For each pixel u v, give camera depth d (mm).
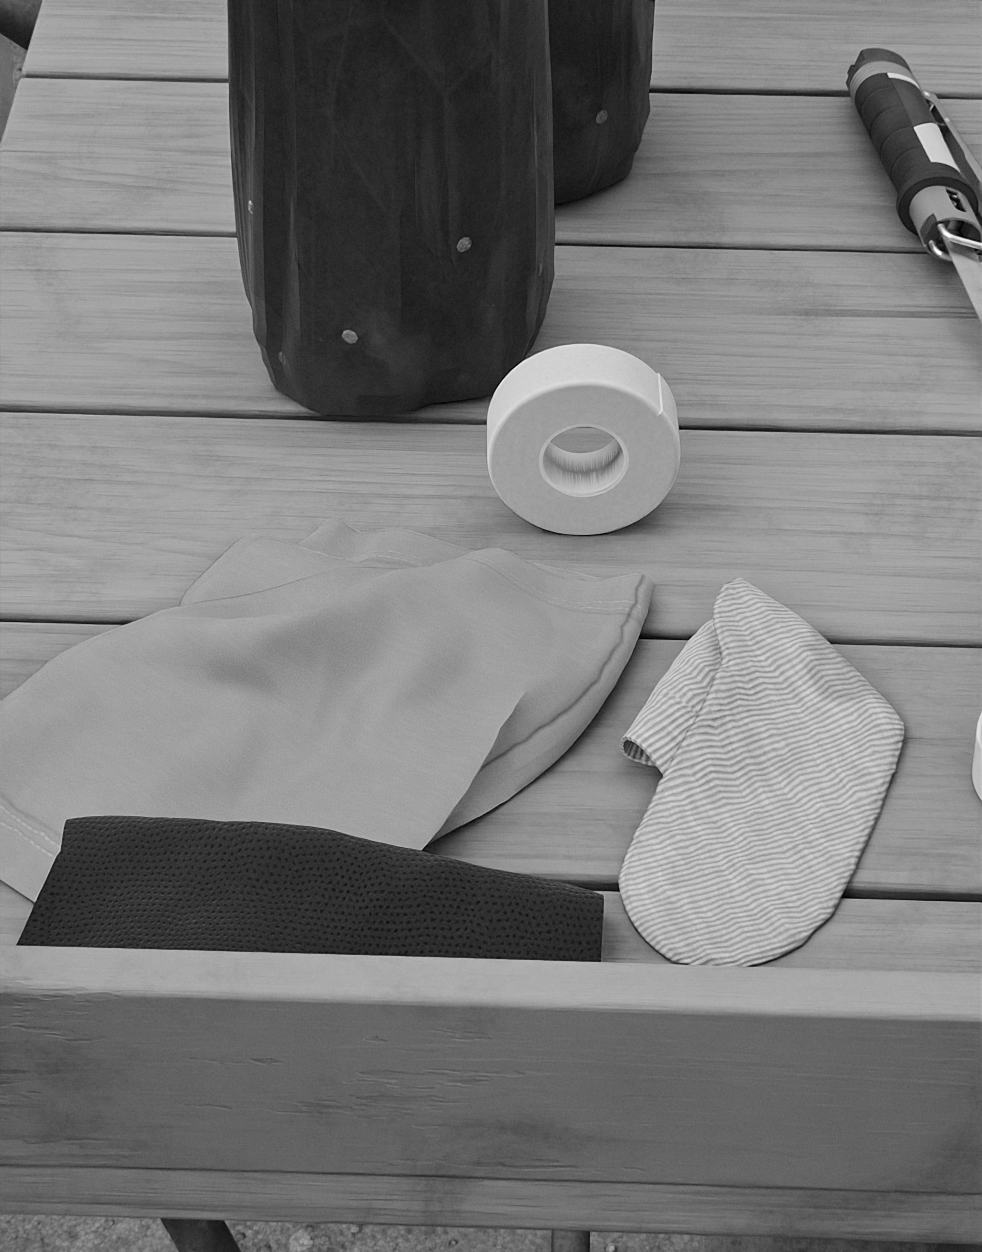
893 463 1202
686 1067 894
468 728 1049
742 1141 912
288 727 1060
